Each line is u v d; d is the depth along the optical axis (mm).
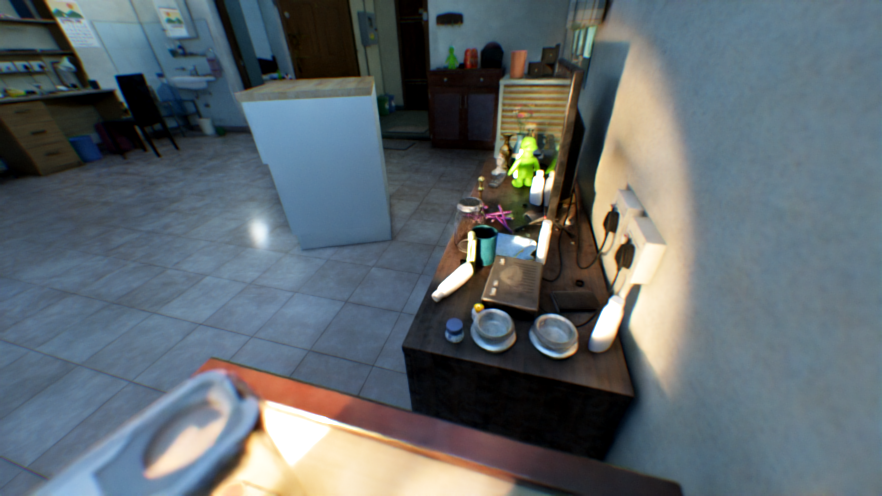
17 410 1114
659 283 534
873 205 225
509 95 2444
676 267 485
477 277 838
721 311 371
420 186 2819
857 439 217
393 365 1232
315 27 3264
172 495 196
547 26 3199
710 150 434
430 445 389
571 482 352
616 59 1022
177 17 4071
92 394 1159
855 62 251
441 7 3355
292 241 2058
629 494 341
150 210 2530
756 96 358
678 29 585
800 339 268
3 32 3287
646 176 649
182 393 255
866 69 242
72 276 1791
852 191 241
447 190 2725
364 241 2017
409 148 3901
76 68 3778
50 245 2095
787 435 269
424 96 6077
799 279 276
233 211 2473
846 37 261
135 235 2182
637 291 621
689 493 387
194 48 4388
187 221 2345
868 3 247
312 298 1578
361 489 367
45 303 1598
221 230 2212
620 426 621
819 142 273
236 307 1537
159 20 4311
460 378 658
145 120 3684
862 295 225
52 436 1034
